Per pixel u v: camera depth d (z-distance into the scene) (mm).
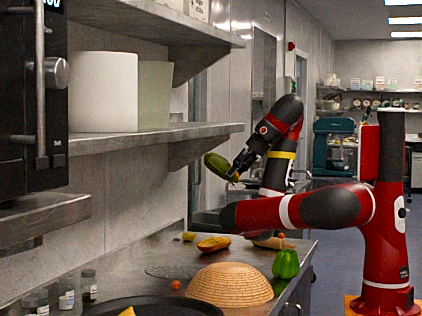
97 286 1912
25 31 799
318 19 8970
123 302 1710
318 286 5226
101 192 2038
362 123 10426
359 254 6371
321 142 8842
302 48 8093
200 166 4232
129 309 1350
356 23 9364
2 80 756
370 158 1915
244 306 1725
